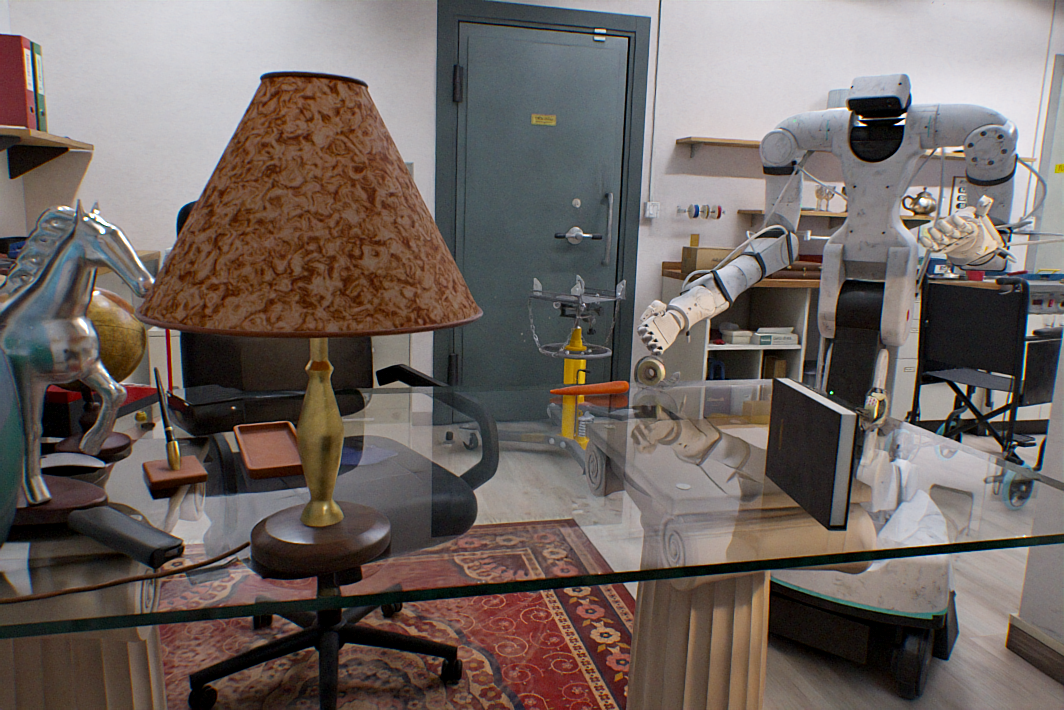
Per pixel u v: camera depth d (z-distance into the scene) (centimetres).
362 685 182.7
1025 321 302.5
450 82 377.9
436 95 377.4
